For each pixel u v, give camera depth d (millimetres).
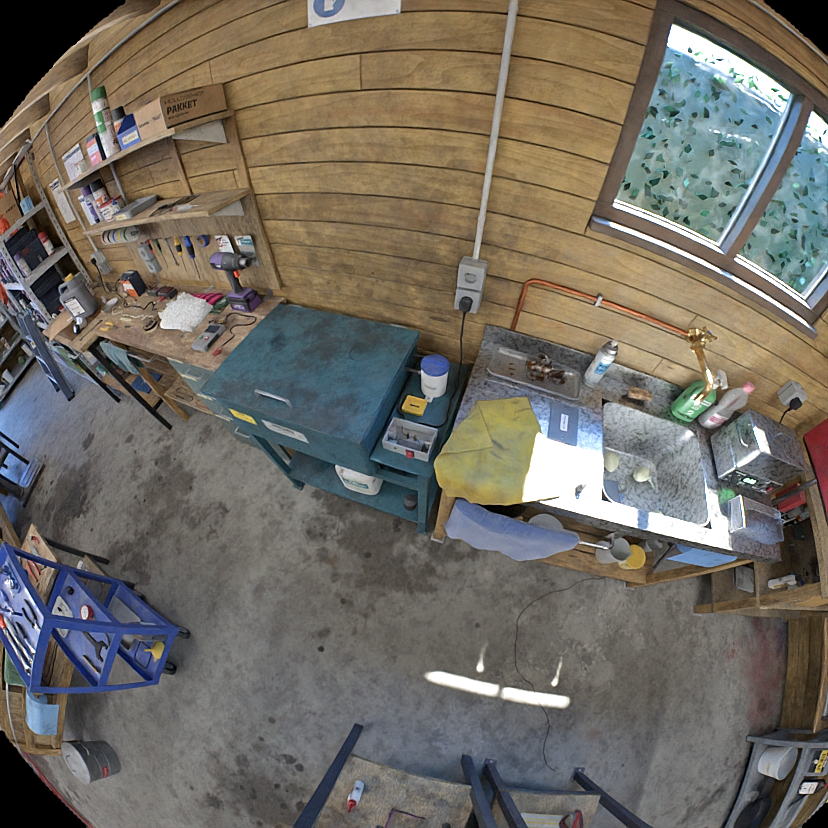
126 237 794
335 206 763
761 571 1011
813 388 669
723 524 709
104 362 1128
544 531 764
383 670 1159
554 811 646
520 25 301
